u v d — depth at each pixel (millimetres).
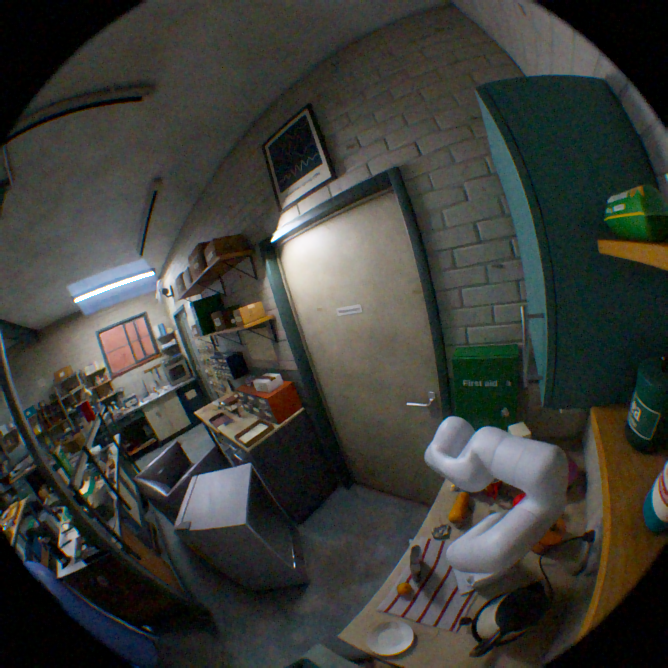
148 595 460
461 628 204
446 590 351
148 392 3534
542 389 347
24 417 306
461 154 593
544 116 152
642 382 120
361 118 730
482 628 153
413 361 1135
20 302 876
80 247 1203
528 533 173
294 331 1540
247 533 815
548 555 281
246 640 487
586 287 227
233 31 287
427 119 593
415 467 1380
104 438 1719
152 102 482
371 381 1355
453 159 621
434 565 453
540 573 242
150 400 3196
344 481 1822
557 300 269
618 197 94
